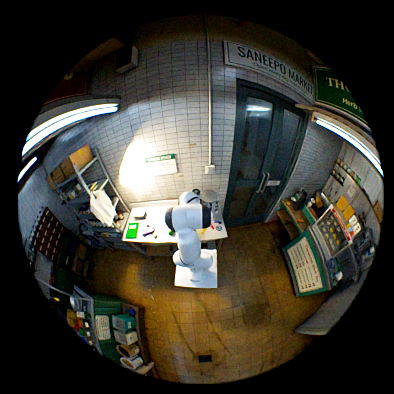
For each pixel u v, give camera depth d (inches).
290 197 59.66
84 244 54.60
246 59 10.57
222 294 45.81
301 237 41.17
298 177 47.07
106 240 52.48
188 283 29.01
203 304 41.82
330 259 18.74
